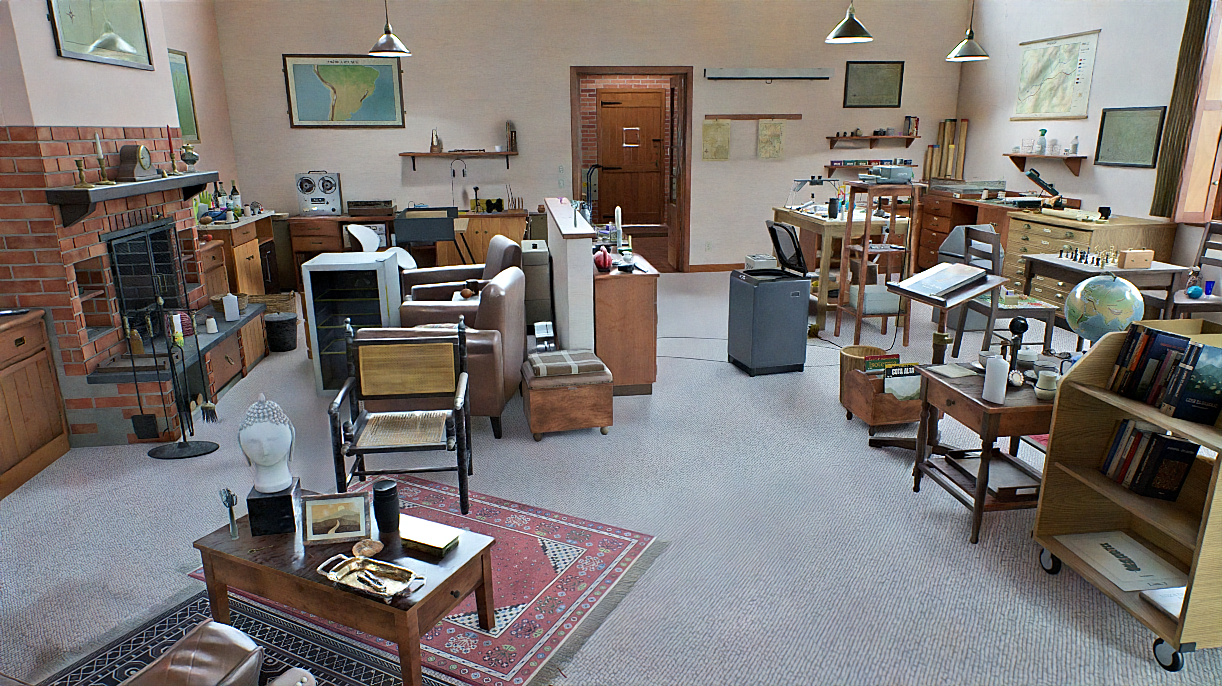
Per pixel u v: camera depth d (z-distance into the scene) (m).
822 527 3.217
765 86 8.489
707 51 8.307
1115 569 2.636
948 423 4.332
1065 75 7.086
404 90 8.018
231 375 5.005
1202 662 2.390
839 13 8.377
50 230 3.788
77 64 4.050
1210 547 2.167
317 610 2.328
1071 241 6.125
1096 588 2.777
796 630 2.559
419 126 8.135
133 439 4.130
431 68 7.994
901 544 3.081
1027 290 5.555
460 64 8.020
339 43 7.817
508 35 8.003
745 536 3.152
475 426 4.350
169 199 5.054
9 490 3.580
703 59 8.324
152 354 4.288
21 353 3.718
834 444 4.059
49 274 3.844
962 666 2.382
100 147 4.035
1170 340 2.571
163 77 5.059
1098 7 6.665
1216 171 5.633
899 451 3.964
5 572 2.940
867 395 4.129
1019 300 5.293
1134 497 2.561
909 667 2.379
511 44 8.031
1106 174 6.659
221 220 6.579
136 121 4.665
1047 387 2.931
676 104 8.800
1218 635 2.262
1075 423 2.749
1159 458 2.569
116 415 4.085
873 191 5.515
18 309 3.876
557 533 3.177
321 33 7.770
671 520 3.286
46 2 3.799
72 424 4.067
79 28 4.066
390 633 2.207
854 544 3.084
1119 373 2.674
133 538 3.179
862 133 8.645
